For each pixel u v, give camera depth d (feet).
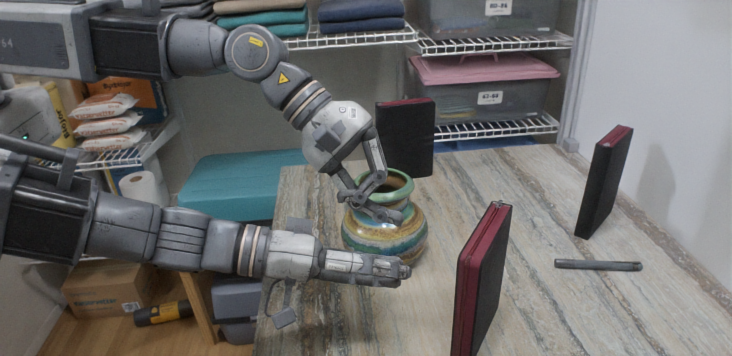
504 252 1.849
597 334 1.902
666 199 2.491
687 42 2.181
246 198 4.250
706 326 1.872
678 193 2.384
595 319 1.979
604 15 2.897
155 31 1.532
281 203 3.020
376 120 2.969
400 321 2.047
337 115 1.613
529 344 1.887
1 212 1.145
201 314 4.886
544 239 2.521
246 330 5.002
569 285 2.184
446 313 2.075
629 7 2.621
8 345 4.632
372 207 1.732
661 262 2.277
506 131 5.150
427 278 2.291
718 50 1.978
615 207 2.760
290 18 3.704
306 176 3.343
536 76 4.152
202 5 3.675
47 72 1.612
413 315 2.075
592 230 2.469
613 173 2.384
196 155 5.611
